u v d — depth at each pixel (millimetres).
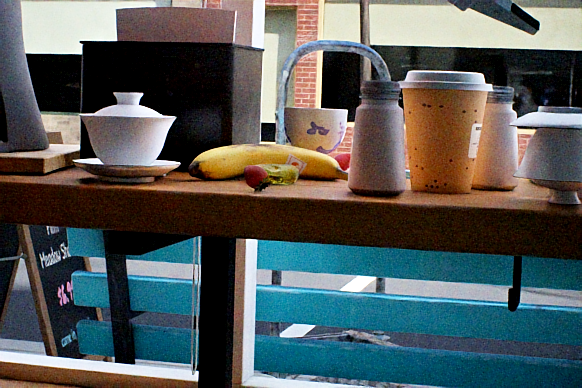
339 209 1068
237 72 1367
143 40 1440
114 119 1156
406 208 1053
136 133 1167
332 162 1298
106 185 1139
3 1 1340
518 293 1129
